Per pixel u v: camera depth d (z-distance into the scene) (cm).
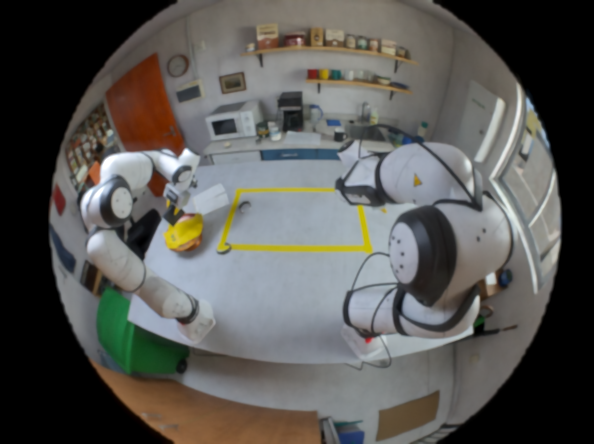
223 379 113.4
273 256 92.5
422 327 20.5
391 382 108.9
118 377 36.6
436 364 110.6
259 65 131.1
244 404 94.4
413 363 116.3
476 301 17.3
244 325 72.0
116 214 26.9
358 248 94.0
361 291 45.1
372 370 118.1
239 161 162.0
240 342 67.3
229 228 103.2
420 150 22.7
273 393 109.1
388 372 115.1
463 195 18.4
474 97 81.9
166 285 45.9
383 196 33.9
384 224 102.5
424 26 75.3
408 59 103.9
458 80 103.1
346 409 98.2
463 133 109.4
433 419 69.0
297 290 81.9
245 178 129.3
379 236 97.9
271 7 81.6
